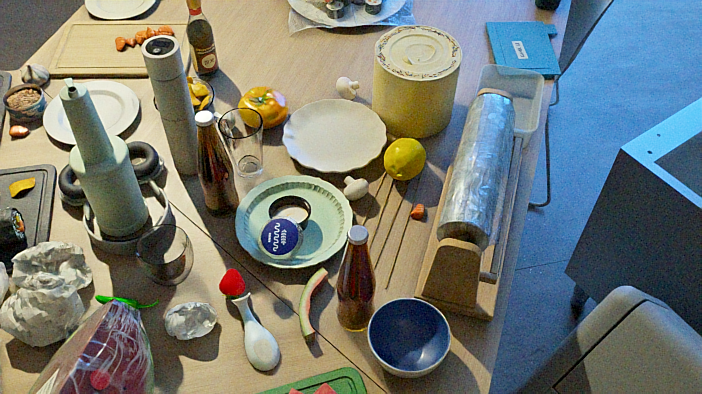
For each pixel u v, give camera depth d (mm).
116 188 1109
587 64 2693
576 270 1836
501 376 1845
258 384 1023
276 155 1325
